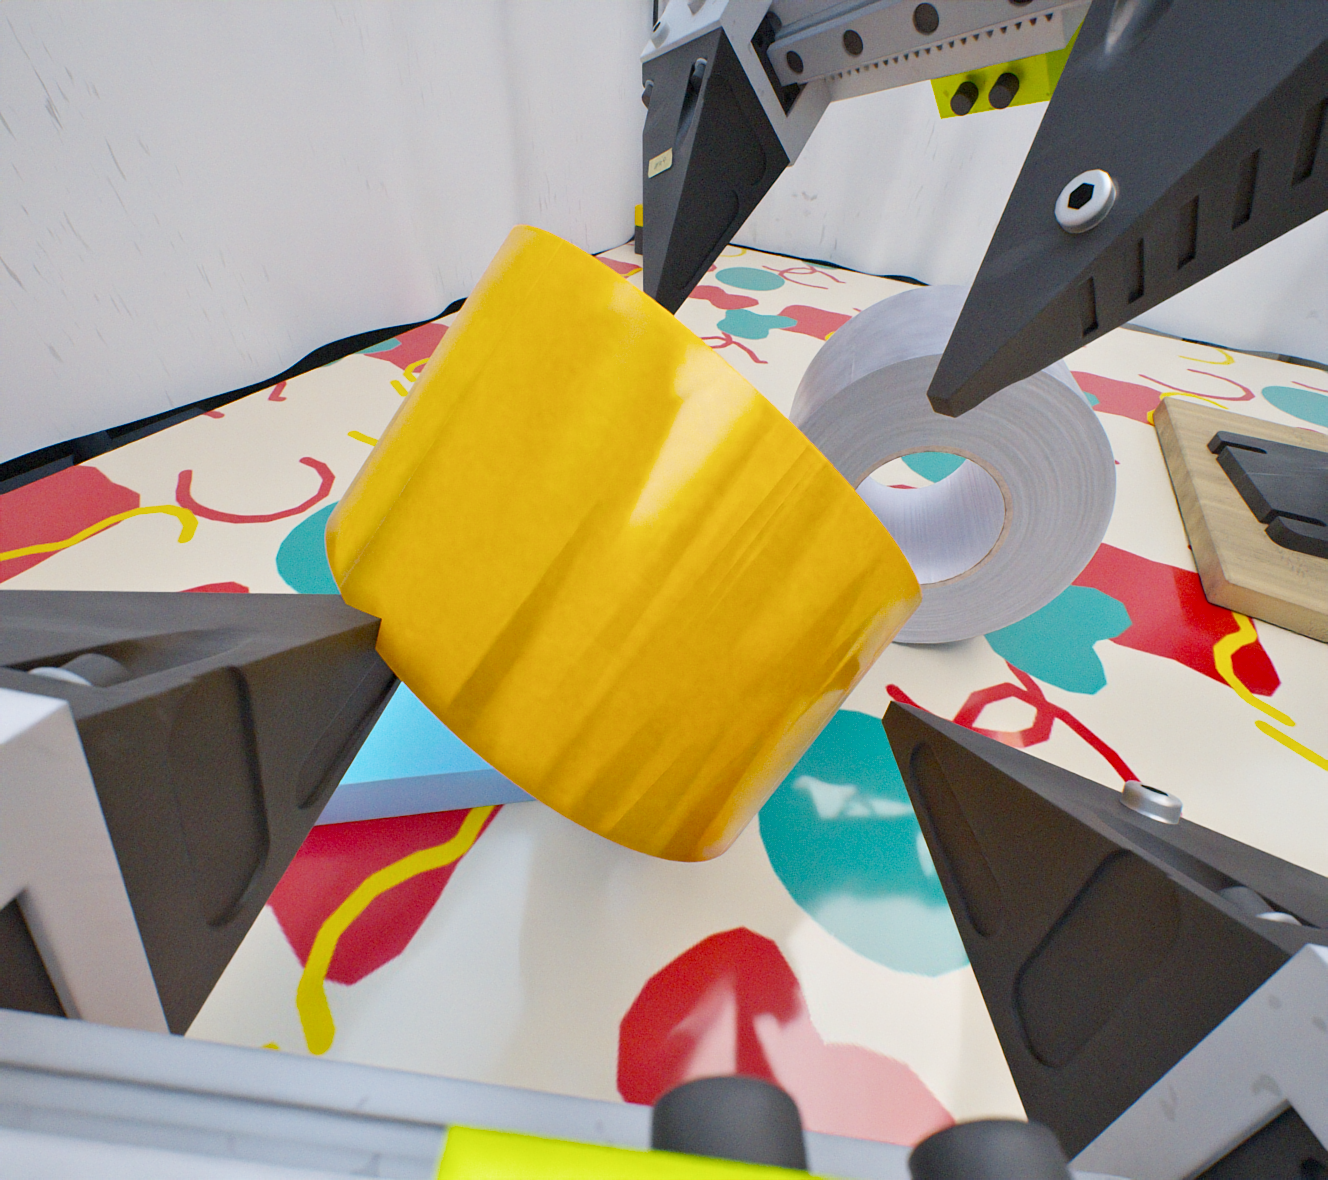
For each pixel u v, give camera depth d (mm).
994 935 71
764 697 81
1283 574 297
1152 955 52
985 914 74
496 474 73
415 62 460
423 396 86
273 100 392
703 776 82
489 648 73
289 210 425
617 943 175
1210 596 302
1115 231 68
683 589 72
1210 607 302
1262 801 221
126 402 373
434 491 77
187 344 386
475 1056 154
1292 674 270
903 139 643
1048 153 74
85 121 310
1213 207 66
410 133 470
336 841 192
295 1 380
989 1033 164
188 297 376
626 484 70
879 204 690
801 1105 150
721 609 73
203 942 51
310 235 444
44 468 596
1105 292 74
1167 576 319
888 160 663
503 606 72
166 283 364
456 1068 152
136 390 374
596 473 70
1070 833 62
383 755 188
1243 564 301
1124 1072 52
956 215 661
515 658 72
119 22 305
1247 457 367
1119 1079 52
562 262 75
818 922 182
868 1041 161
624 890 186
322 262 459
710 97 139
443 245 545
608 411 70
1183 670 269
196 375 397
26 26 282
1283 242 545
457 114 505
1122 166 67
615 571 71
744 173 152
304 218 436
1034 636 279
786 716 86
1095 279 72
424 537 76
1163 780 226
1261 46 58
